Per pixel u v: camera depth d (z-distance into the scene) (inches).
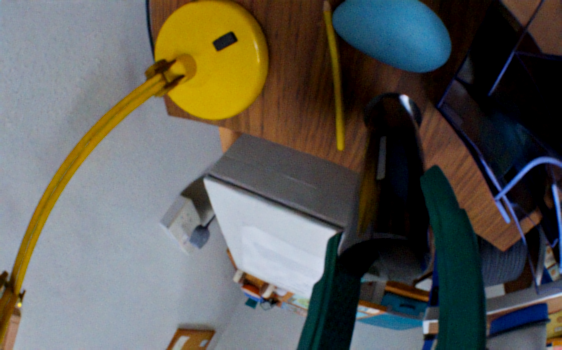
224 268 35.14
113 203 9.85
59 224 5.44
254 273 23.03
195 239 18.38
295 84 6.54
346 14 2.66
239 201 11.48
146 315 15.48
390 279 3.16
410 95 4.81
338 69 5.20
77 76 3.81
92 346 6.83
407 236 2.28
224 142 17.90
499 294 23.01
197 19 4.52
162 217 15.47
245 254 18.53
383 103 4.97
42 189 3.91
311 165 12.41
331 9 3.62
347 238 2.92
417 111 4.98
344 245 2.97
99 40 3.70
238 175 11.69
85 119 5.71
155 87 5.21
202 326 33.37
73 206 6.47
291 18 4.45
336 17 2.97
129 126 9.15
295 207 10.64
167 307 19.56
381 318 40.89
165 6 4.44
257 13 4.57
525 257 7.26
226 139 17.49
